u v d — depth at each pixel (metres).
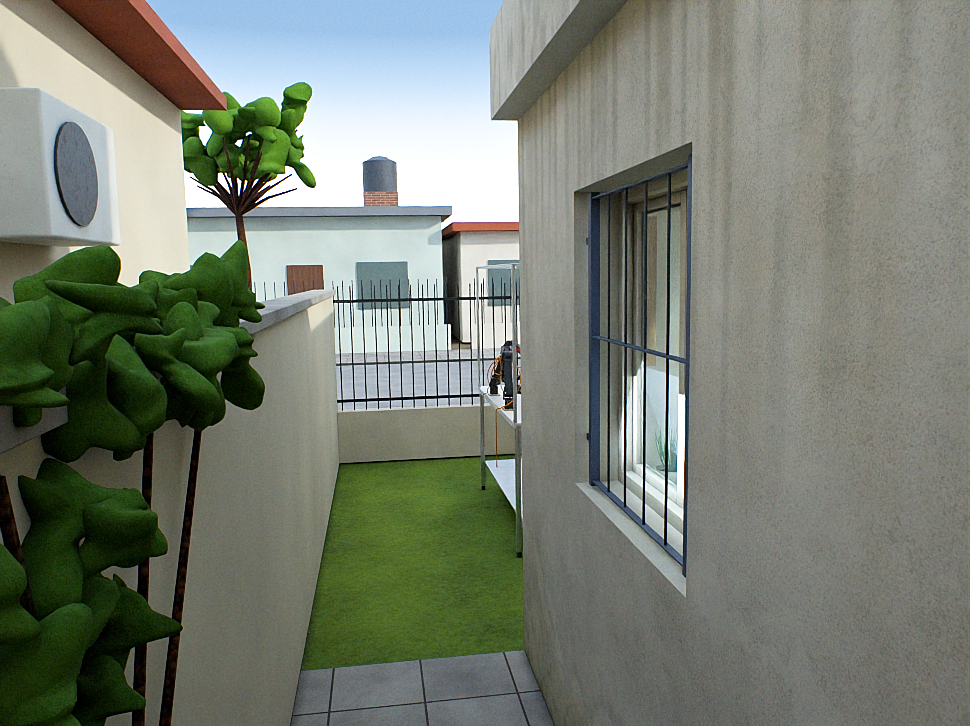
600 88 2.048
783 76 1.141
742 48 1.263
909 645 0.907
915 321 0.879
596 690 2.297
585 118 2.201
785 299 1.160
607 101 1.992
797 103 1.106
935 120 0.835
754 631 1.293
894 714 0.937
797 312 1.128
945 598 0.845
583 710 2.460
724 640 1.410
